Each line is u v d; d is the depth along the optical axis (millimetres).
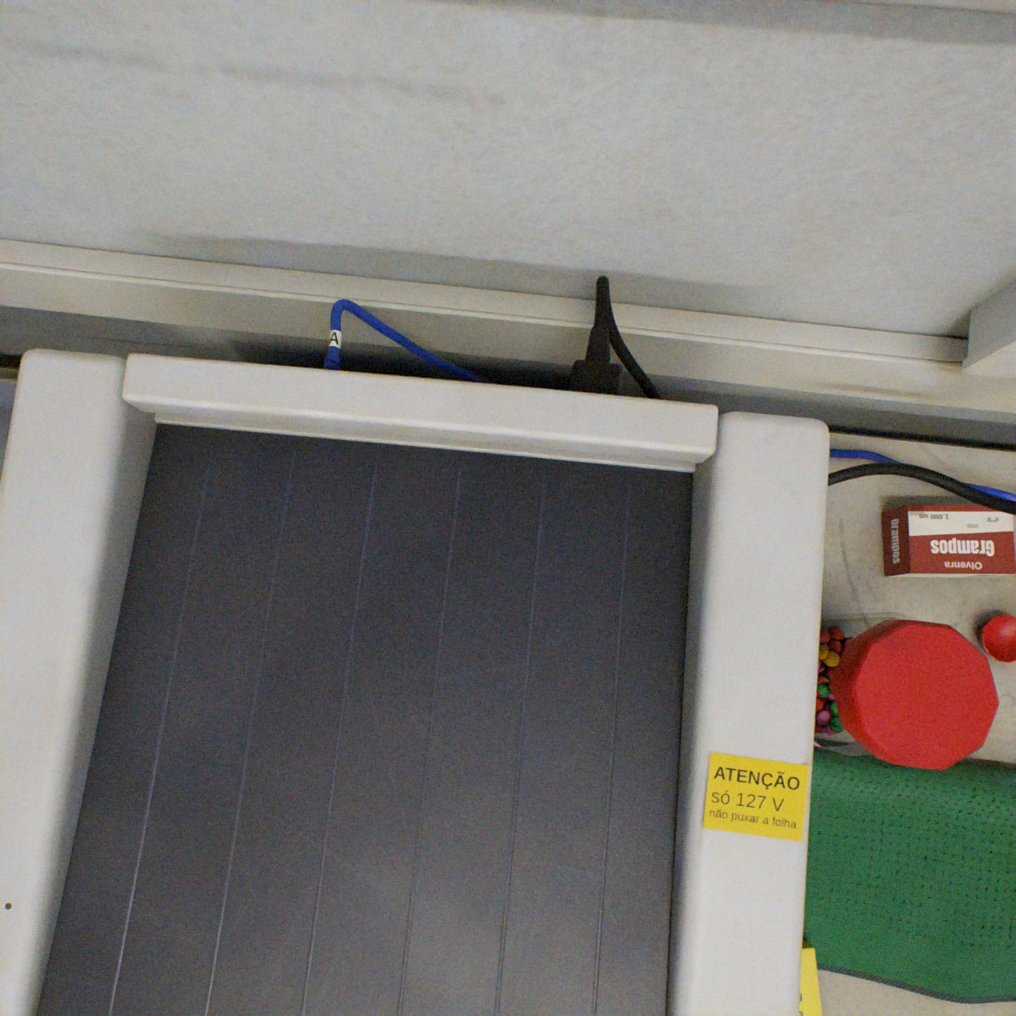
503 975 235
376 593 261
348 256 338
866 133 223
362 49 213
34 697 236
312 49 216
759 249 291
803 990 384
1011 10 169
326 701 254
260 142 262
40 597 240
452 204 286
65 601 239
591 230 292
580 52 205
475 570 262
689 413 241
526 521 265
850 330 345
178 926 239
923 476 320
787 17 187
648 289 335
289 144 261
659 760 248
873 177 242
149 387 246
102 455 246
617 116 228
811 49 196
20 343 523
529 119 234
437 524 266
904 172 238
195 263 357
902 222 264
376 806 246
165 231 335
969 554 391
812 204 259
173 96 244
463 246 317
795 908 224
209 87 237
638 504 266
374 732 251
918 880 395
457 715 252
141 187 301
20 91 252
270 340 457
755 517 237
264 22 208
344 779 248
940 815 396
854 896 395
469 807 246
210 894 241
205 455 272
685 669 253
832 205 259
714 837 227
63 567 241
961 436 480
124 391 247
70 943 239
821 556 236
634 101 221
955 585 415
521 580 261
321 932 238
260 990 235
